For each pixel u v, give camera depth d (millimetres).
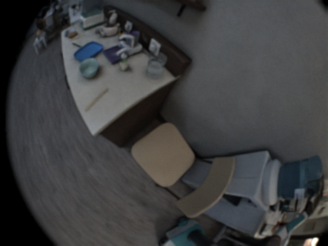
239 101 512
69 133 681
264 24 207
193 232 691
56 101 634
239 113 555
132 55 509
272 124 444
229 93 523
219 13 279
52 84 601
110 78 407
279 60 261
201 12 313
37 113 384
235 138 690
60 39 650
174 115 1001
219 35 357
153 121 1223
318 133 232
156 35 485
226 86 509
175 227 782
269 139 502
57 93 654
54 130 558
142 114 714
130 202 776
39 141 355
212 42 399
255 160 543
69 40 293
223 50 397
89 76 331
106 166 810
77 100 298
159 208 876
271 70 311
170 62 531
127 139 936
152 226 739
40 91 434
